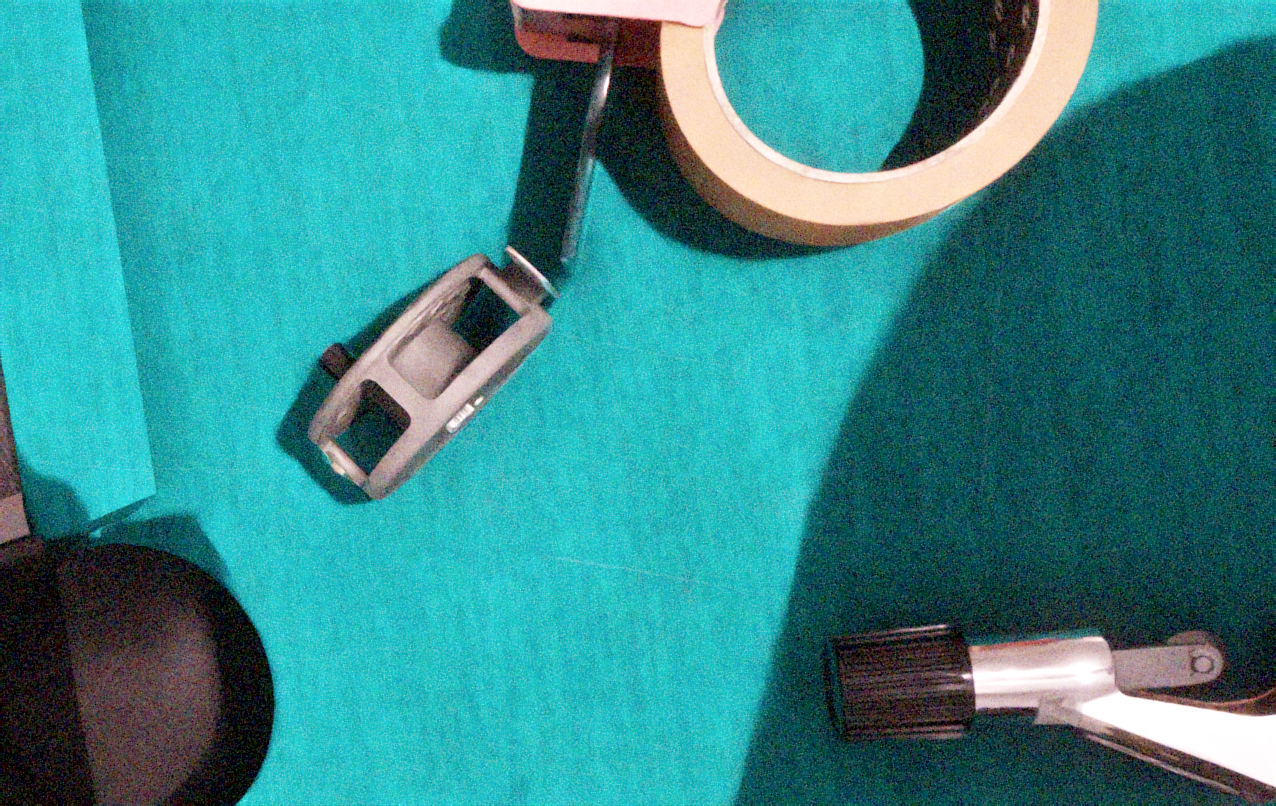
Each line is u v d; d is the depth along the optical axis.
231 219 0.481
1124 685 0.404
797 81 0.431
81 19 0.451
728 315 0.442
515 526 0.465
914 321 0.428
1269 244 0.402
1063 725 0.427
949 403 0.428
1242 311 0.406
